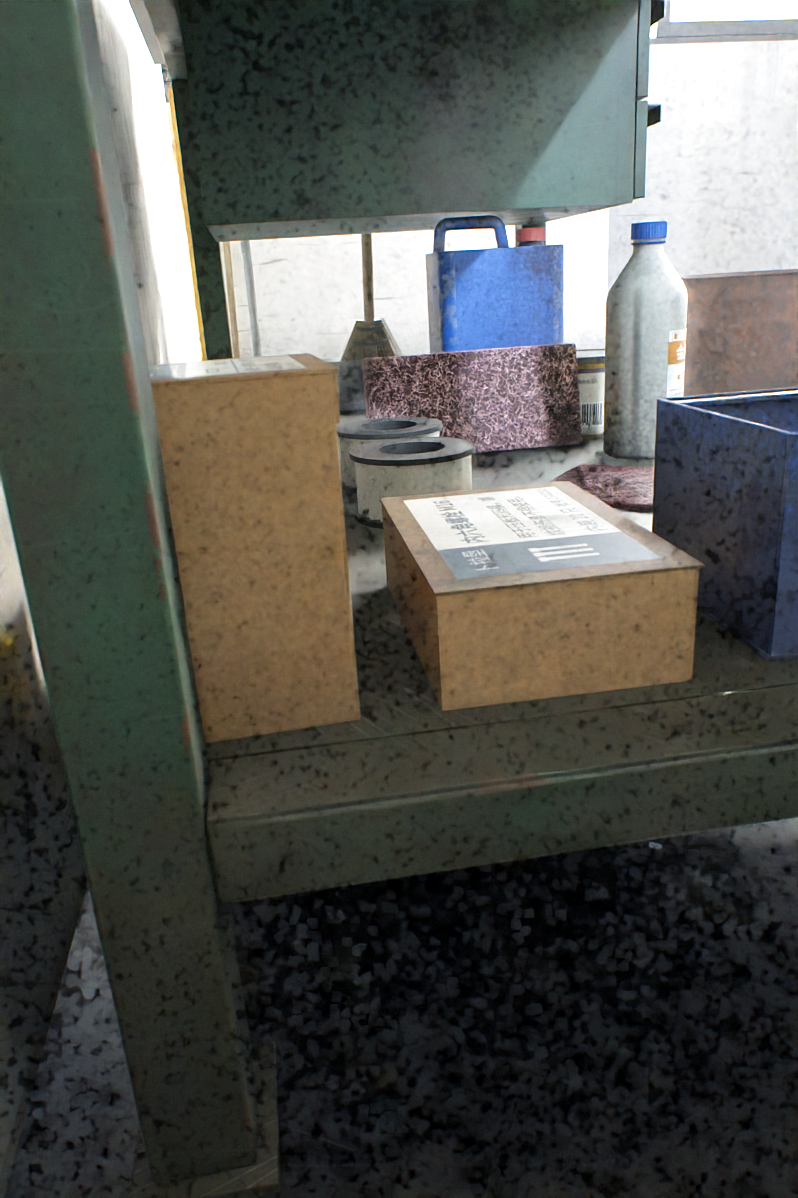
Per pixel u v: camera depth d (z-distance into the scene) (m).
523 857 0.391
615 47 1.226
